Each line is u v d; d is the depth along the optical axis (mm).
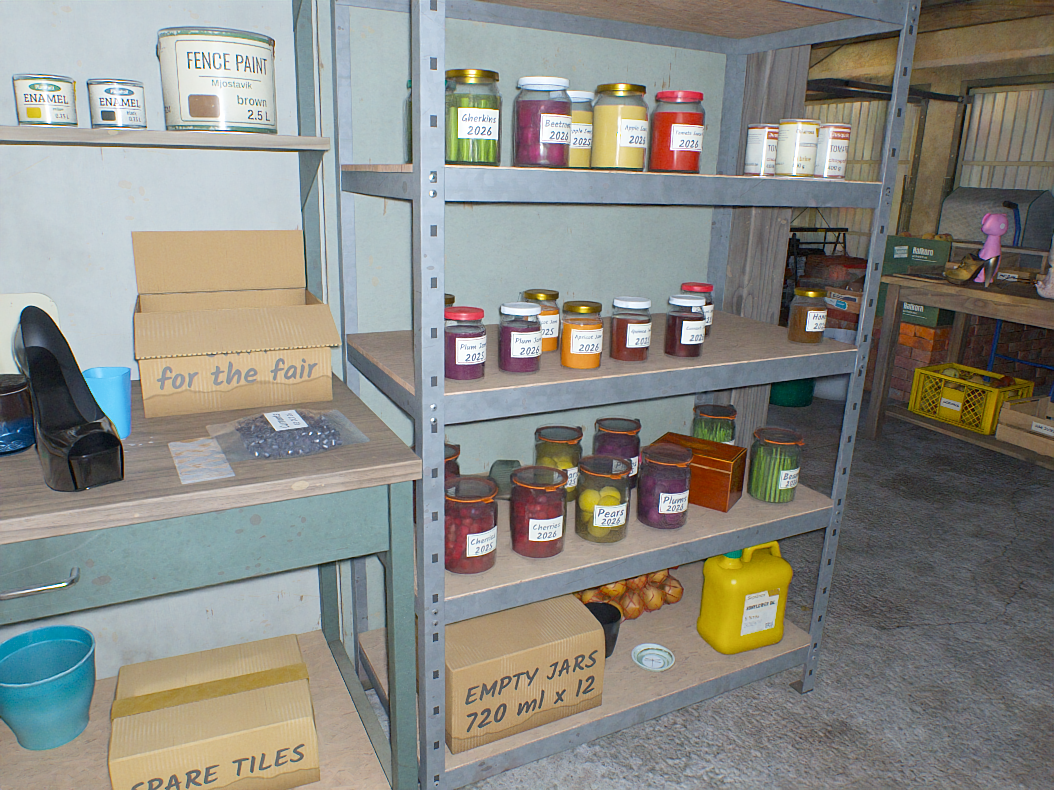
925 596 2269
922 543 2610
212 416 1217
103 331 1370
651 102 1767
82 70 1250
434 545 1227
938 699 1807
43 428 942
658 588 1903
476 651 1411
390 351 1431
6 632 1427
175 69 1146
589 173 1180
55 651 1420
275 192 1443
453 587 1305
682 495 1516
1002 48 6266
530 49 1599
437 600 1258
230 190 1406
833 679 1875
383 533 1096
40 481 947
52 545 895
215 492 942
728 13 1546
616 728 1549
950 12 6364
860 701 1796
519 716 1453
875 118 7487
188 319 1166
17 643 1376
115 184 1317
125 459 1028
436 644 1281
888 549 2561
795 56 1823
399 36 1470
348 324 1572
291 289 1451
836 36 1571
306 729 1249
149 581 960
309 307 1255
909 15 1396
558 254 1761
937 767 1590
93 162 1293
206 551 984
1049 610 2203
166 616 1563
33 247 1285
